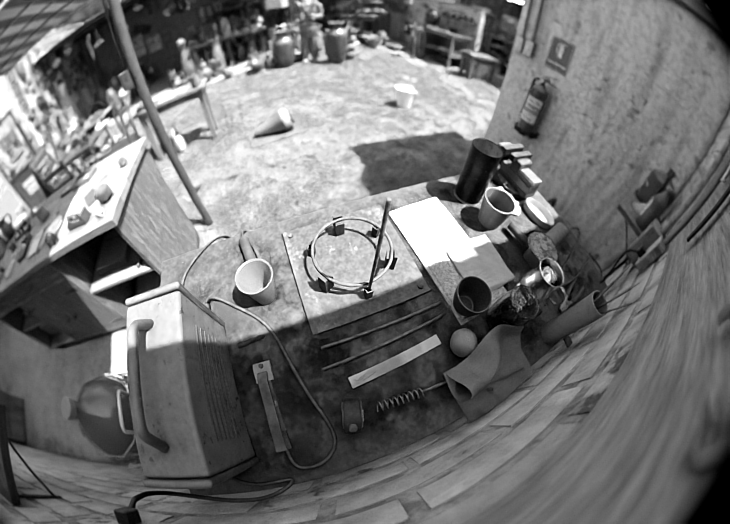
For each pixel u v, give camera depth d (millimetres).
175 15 4278
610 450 65
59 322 938
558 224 650
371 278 512
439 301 578
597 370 221
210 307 528
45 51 1451
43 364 1024
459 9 3621
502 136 1685
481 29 3549
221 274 627
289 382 481
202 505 295
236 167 2243
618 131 723
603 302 344
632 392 93
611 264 1050
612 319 338
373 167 2179
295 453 396
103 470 531
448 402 445
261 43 4579
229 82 3924
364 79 3573
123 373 623
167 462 212
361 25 6830
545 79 983
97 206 754
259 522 220
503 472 169
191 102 3521
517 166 725
